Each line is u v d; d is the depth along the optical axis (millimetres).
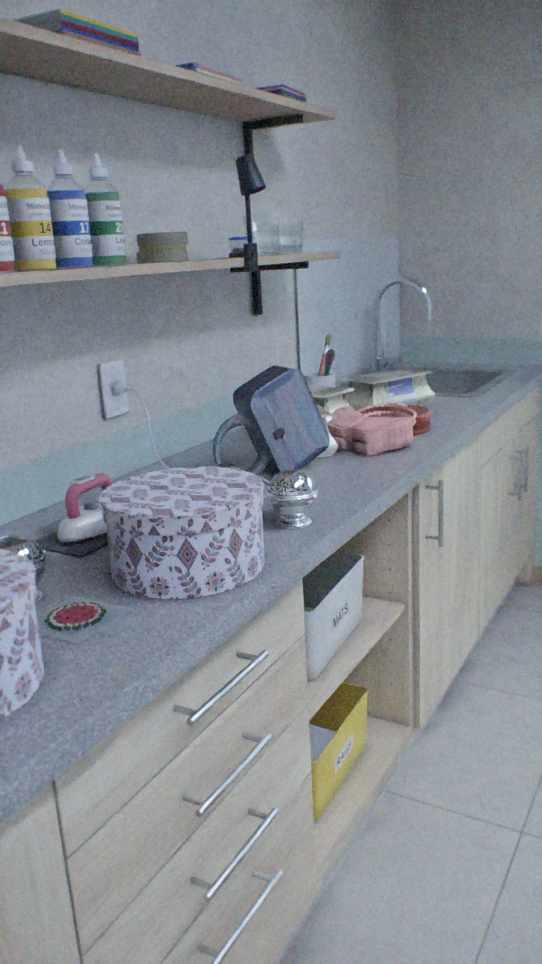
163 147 1815
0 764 777
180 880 1113
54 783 873
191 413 2007
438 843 1868
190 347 1978
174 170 1858
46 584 1205
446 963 1557
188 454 1941
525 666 2615
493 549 2587
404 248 3127
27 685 886
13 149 1444
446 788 2054
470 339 3095
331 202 2587
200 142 1936
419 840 1881
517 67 2760
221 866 1211
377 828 1927
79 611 1086
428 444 1908
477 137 2885
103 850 956
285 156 2301
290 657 1353
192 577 1118
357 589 1820
